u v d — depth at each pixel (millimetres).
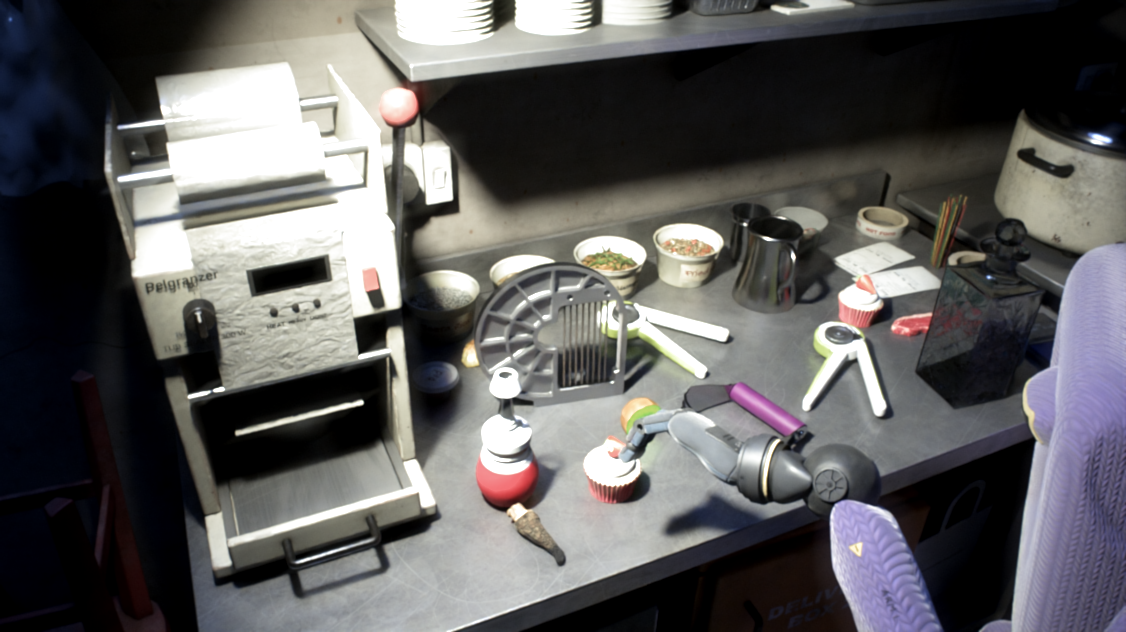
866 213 1651
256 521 919
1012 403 1182
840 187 1631
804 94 1494
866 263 1511
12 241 1071
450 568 926
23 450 1222
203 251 774
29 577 1335
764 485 764
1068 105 1469
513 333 1101
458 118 1246
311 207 879
